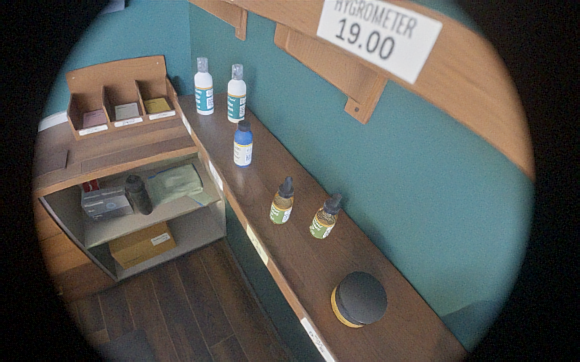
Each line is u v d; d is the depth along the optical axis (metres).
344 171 0.382
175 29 0.818
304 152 0.461
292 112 0.454
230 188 0.399
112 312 1.078
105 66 0.748
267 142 0.514
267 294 1.062
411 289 0.321
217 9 0.435
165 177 1.151
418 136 0.258
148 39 0.787
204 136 0.489
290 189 0.318
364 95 0.276
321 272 0.319
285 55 0.415
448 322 0.287
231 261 1.429
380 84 0.264
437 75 0.077
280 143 0.521
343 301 0.257
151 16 0.735
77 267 0.850
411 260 0.319
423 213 0.282
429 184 0.264
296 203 0.402
